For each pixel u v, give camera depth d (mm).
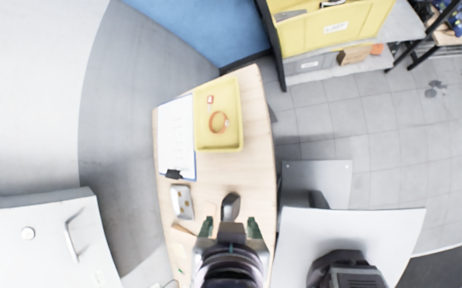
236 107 361
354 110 686
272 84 1103
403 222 118
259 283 75
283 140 1057
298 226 326
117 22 465
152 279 456
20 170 188
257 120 330
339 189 742
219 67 1328
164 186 560
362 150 649
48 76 261
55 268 130
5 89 147
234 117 365
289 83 898
